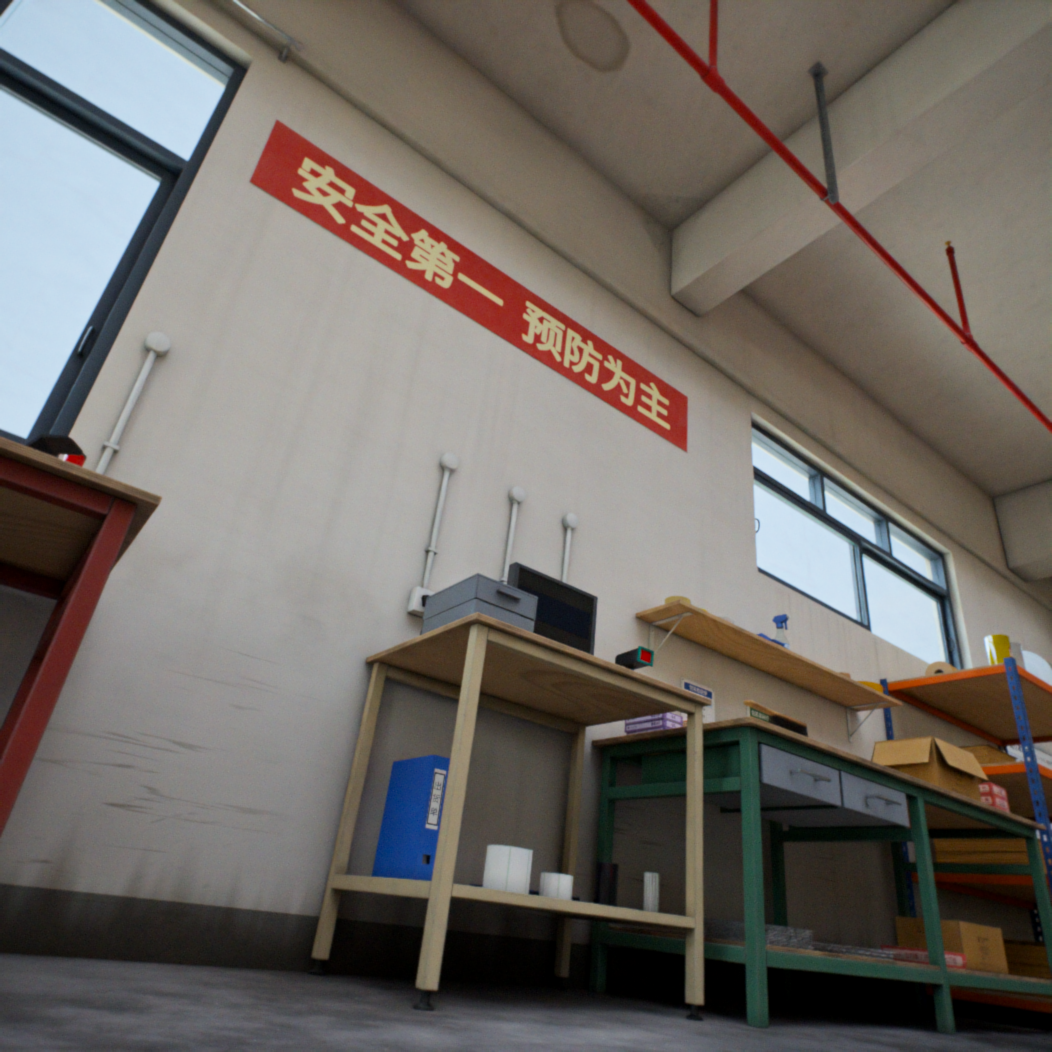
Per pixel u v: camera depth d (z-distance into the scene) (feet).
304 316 8.367
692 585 11.239
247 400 7.595
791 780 7.511
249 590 6.984
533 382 10.445
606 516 10.509
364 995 5.219
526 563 9.276
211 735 6.377
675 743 8.069
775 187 12.193
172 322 7.356
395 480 8.431
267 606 7.042
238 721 6.551
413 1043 3.640
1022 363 16.466
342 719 7.149
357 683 7.363
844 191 11.309
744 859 6.886
